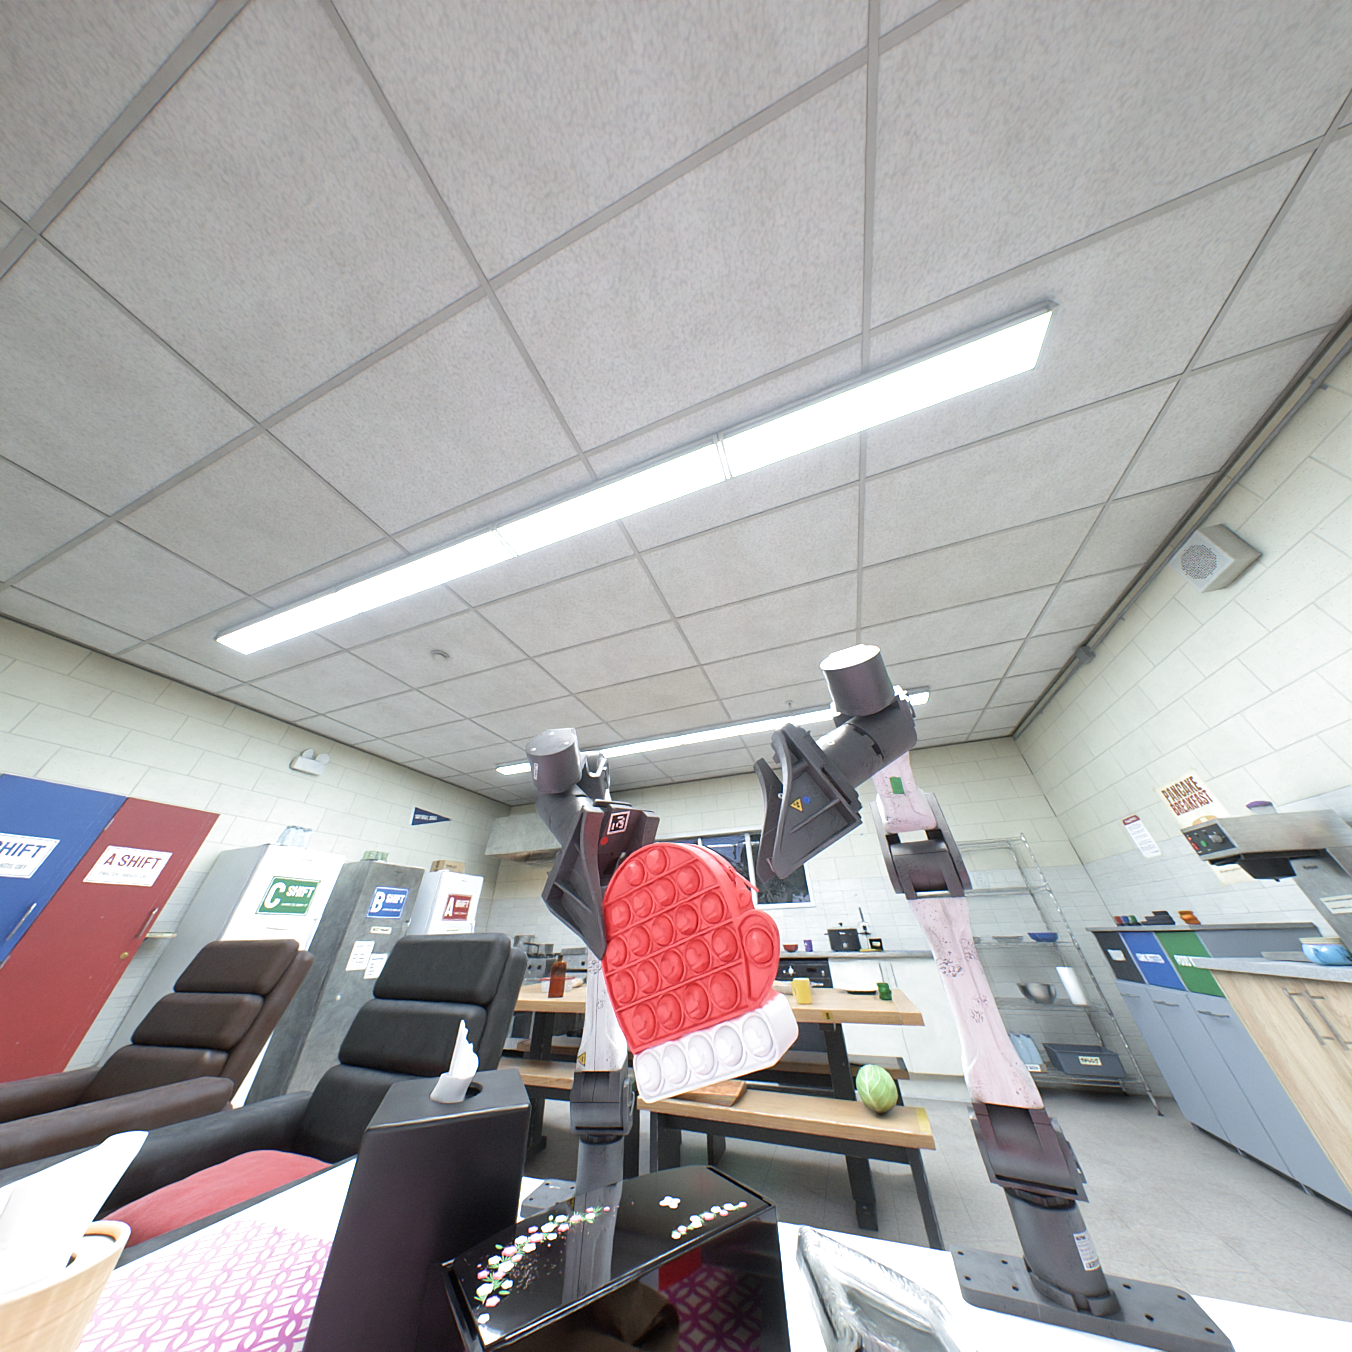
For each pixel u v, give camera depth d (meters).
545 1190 0.545
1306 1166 1.799
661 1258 0.306
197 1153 1.067
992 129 1.093
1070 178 1.167
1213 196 1.202
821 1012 1.843
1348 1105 1.485
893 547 2.275
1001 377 1.526
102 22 0.944
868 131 1.090
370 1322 0.320
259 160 1.115
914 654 3.156
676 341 1.469
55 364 1.495
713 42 0.980
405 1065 1.250
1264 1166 2.053
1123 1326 0.345
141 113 1.046
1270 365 1.568
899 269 1.320
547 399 1.616
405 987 1.458
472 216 1.208
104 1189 0.228
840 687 0.388
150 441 1.728
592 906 0.356
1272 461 1.743
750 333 1.453
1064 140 1.110
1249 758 2.107
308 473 1.858
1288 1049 1.655
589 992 0.593
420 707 3.722
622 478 1.841
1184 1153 2.194
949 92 1.043
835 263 1.306
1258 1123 1.987
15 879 2.196
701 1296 0.304
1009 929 3.681
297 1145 1.216
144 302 1.356
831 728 4.261
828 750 0.379
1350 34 0.985
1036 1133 0.403
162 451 1.764
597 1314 0.269
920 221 1.232
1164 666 2.465
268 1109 1.224
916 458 1.850
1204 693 2.261
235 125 1.067
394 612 2.646
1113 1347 0.337
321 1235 0.487
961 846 4.127
